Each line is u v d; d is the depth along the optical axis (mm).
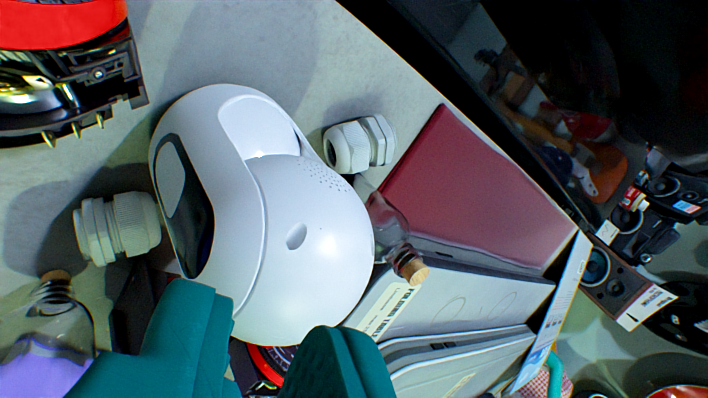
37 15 86
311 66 211
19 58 101
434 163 324
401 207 337
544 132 436
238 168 125
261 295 111
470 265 443
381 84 246
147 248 185
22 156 154
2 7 83
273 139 169
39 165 159
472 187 385
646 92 450
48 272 190
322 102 230
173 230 133
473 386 660
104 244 168
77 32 92
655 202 1486
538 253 658
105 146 174
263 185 118
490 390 875
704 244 1553
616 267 1535
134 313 202
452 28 266
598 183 697
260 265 110
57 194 171
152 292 215
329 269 116
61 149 160
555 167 516
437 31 260
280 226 112
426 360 401
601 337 1702
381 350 386
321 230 116
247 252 110
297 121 228
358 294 132
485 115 509
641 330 1601
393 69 244
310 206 117
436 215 379
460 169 352
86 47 96
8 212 165
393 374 363
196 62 176
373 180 299
